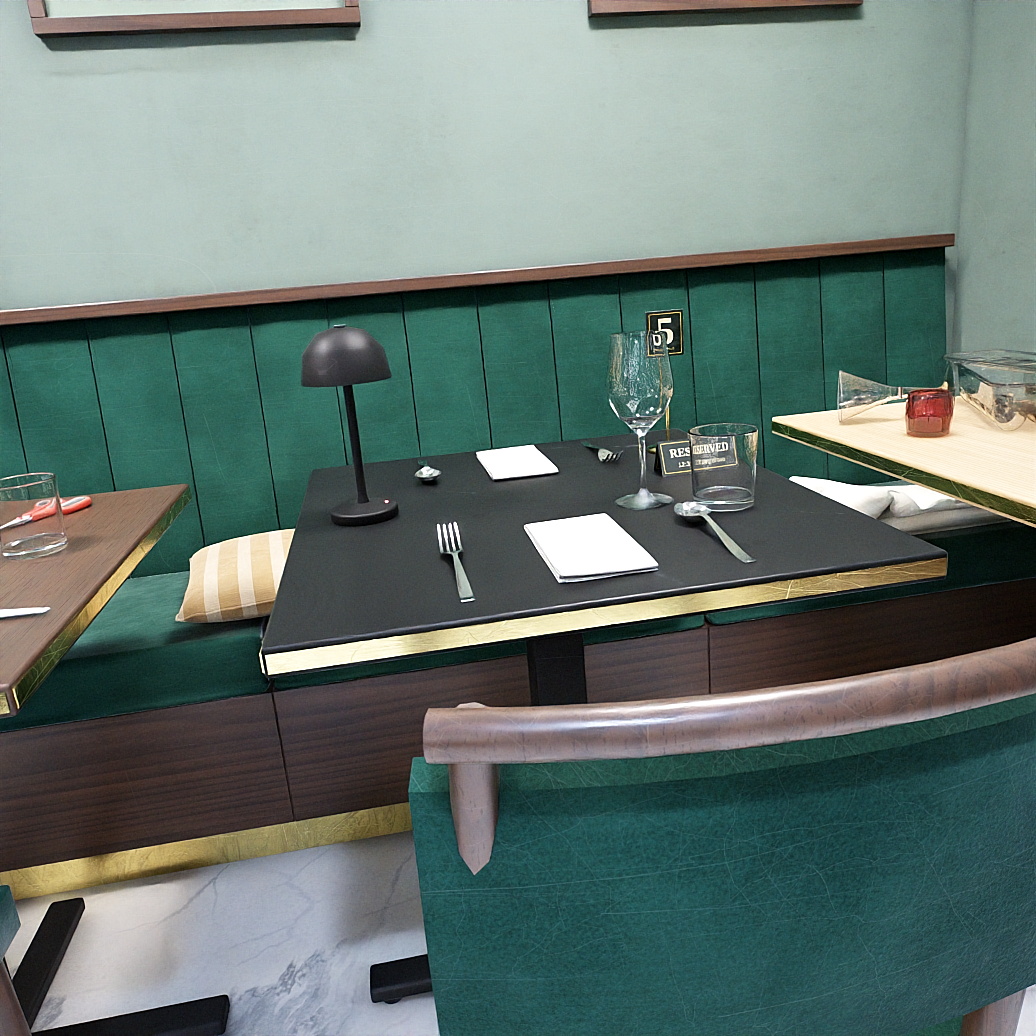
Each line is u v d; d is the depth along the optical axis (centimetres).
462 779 40.4
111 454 180.5
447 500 115.9
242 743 152.5
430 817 42.8
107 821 151.9
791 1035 46.8
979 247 202.0
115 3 164.4
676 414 198.9
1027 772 45.9
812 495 104.1
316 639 73.5
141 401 179.2
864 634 169.7
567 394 194.4
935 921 46.4
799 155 196.5
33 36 164.6
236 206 178.7
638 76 185.9
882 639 170.8
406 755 158.9
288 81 174.3
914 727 43.8
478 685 157.7
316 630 75.4
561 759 38.3
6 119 167.4
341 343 101.2
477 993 45.4
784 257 194.8
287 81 174.2
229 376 181.5
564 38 181.3
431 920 44.3
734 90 190.2
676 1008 45.4
